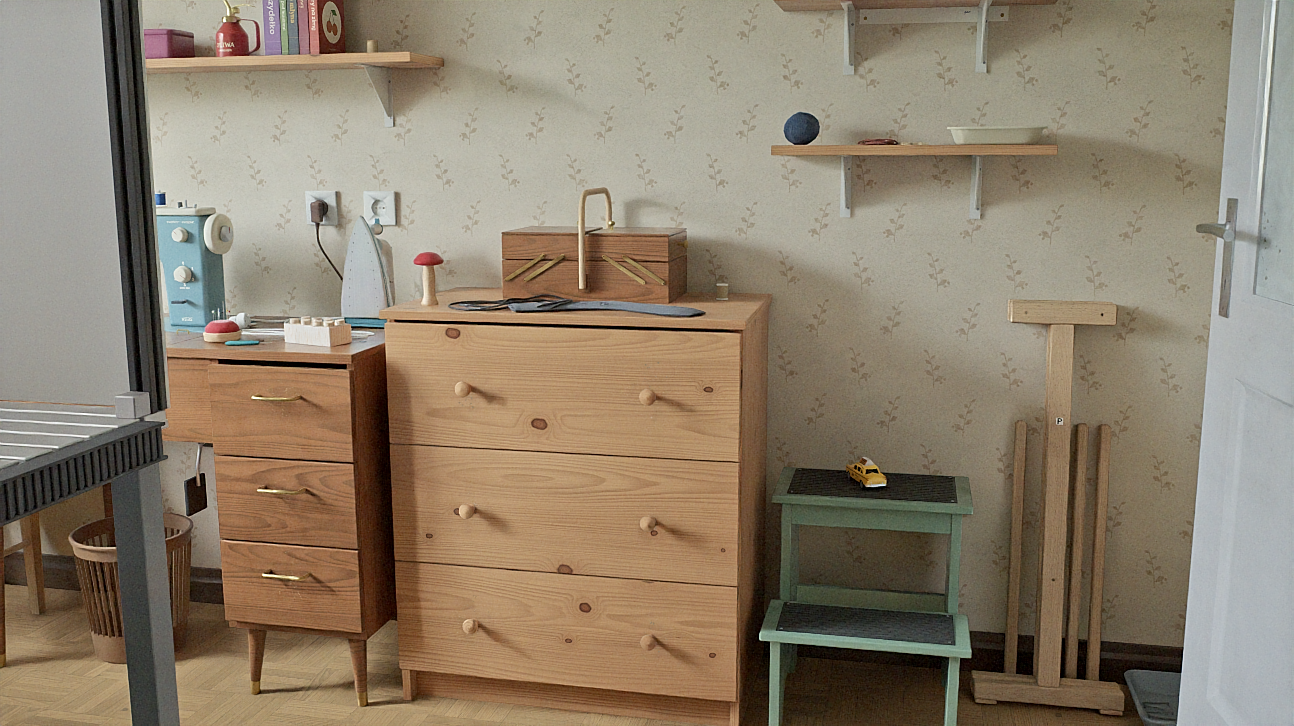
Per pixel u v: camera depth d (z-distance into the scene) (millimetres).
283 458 2413
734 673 2332
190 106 2865
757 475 2523
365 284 2630
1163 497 2516
